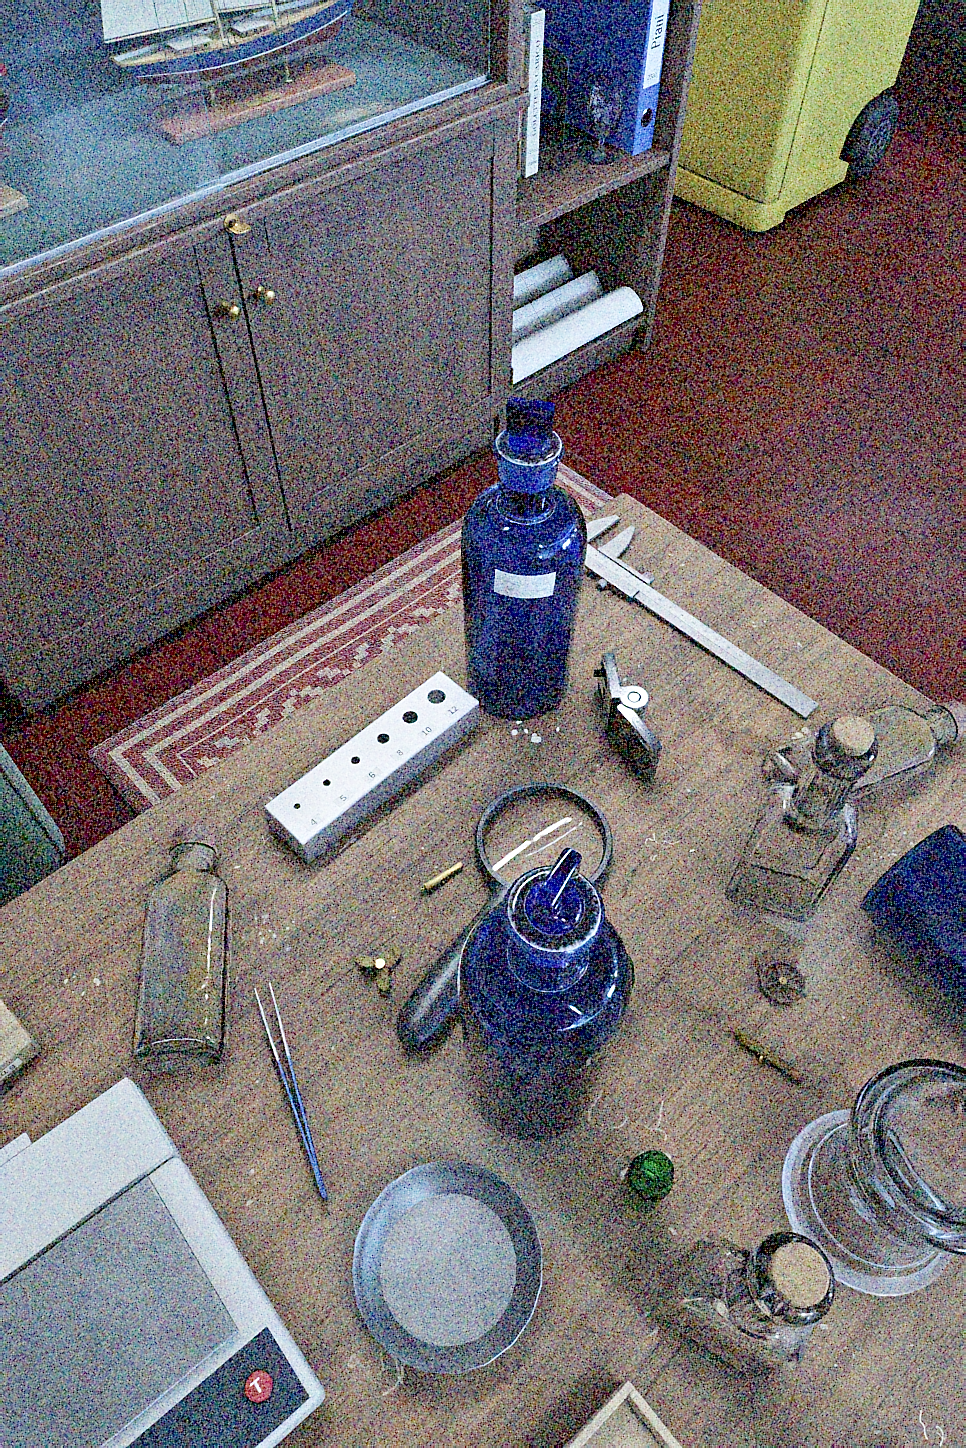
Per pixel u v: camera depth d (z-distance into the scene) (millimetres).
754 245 2587
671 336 2346
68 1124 496
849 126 2649
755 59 2344
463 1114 525
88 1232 464
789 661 706
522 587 565
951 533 1959
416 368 1776
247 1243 489
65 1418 422
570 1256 486
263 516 1731
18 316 1216
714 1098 530
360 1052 544
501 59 1505
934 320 2390
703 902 597
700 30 2404
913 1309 473
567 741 665
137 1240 462
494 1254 485
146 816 631
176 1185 482
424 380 1810
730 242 2595
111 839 621
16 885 1283
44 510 1429
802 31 2233
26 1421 421
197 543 1671
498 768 653
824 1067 540
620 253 2194
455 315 1762
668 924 589
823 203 2716
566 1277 481
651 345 2325
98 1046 545
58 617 1564
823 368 2275
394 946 580
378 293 1610
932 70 3228
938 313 2407
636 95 1863
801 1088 533
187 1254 459
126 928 586
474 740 666
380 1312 466
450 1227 492
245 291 1430
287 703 1700
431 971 555
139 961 574
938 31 3417
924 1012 558
